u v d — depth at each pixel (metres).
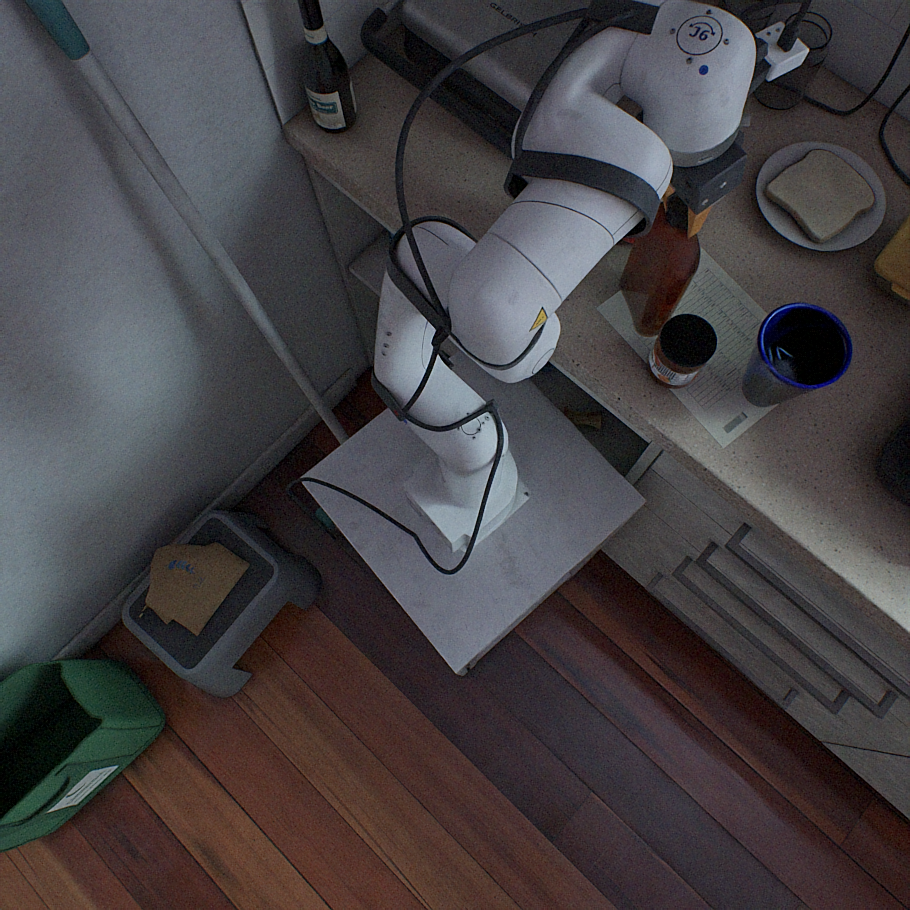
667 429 0.915
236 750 1.652
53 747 1.654
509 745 1.644
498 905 1.551
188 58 0.875
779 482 0.892
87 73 0.746
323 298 1.502
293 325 1.481
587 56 0.549
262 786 1.628
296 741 1.655
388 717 1.666
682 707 1.661
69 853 1.596
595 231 0.542
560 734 1.649
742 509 0.911
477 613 1.016
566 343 0.952
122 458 1.326
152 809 1.619
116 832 1.606
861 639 0.988
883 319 0.954
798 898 1.544
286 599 1.620
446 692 1.680
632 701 1.667
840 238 0.976
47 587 1.421
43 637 1.540
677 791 1.609
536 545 1.042
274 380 1.573
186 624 1.498
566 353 0.950
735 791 1.607
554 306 0.563
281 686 1.691
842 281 0.972
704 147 0.591
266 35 0.932
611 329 0.957
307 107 1.073
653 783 1.615
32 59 0.736
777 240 0.992
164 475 1.482
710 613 1.388
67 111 0.802
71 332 1.024
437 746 1.646
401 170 0.571
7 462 1.099
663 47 0.533
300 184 1.198
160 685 1.697
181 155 0.966
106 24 0.771
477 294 0.540
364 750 1.647
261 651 1.715
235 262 1.202
